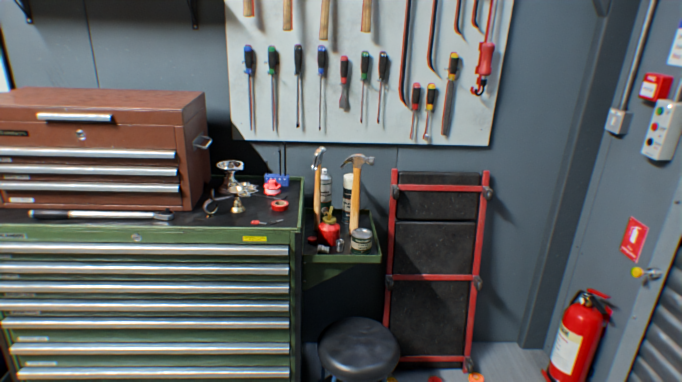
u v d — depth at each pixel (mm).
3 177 1473
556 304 2215
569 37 1762
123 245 1431
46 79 1740
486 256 2152
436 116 1835
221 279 1514
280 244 1475
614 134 1807
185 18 1675
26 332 1566
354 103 1799
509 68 1800
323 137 1850
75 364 1632
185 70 1749
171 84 1768
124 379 1670
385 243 2099
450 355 2143
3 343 1574
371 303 2233
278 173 1937
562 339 1854
